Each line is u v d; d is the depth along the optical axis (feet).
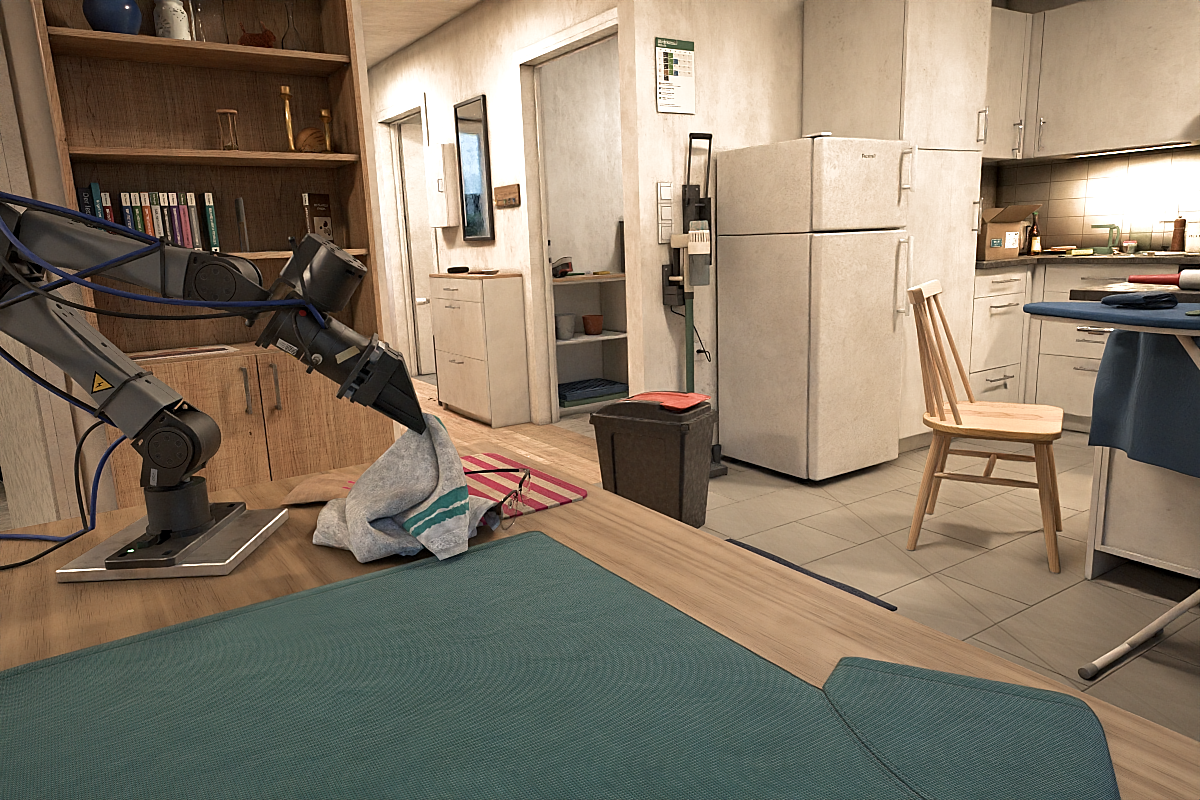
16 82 7.474
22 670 2.249
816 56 12.595
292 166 8.684
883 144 10.997
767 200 11.277
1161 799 1.615
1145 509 7.745
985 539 9.346
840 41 12.193
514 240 15.704
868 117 11.970
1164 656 6.766
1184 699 6.162
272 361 8.021
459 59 16.554
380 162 21.095
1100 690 6.305
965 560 8.802
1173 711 6.017
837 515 10.294
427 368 22.488
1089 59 13.466
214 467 7.868
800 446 11.416
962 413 9.148
